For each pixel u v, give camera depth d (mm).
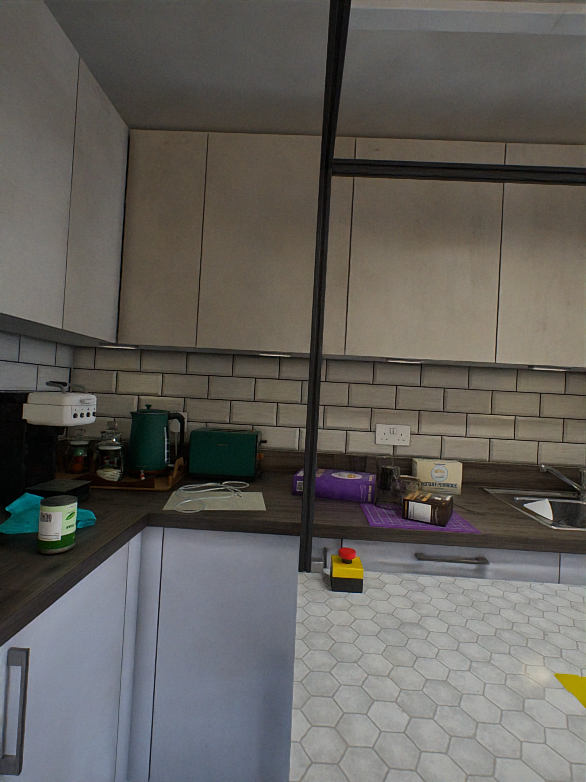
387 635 716
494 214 1301
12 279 854
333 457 1672
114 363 1715
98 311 1206
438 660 654
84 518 951
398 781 443
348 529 1064
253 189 1324
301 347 1311
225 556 1095
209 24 1218
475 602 852
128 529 963
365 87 1433
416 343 1301
